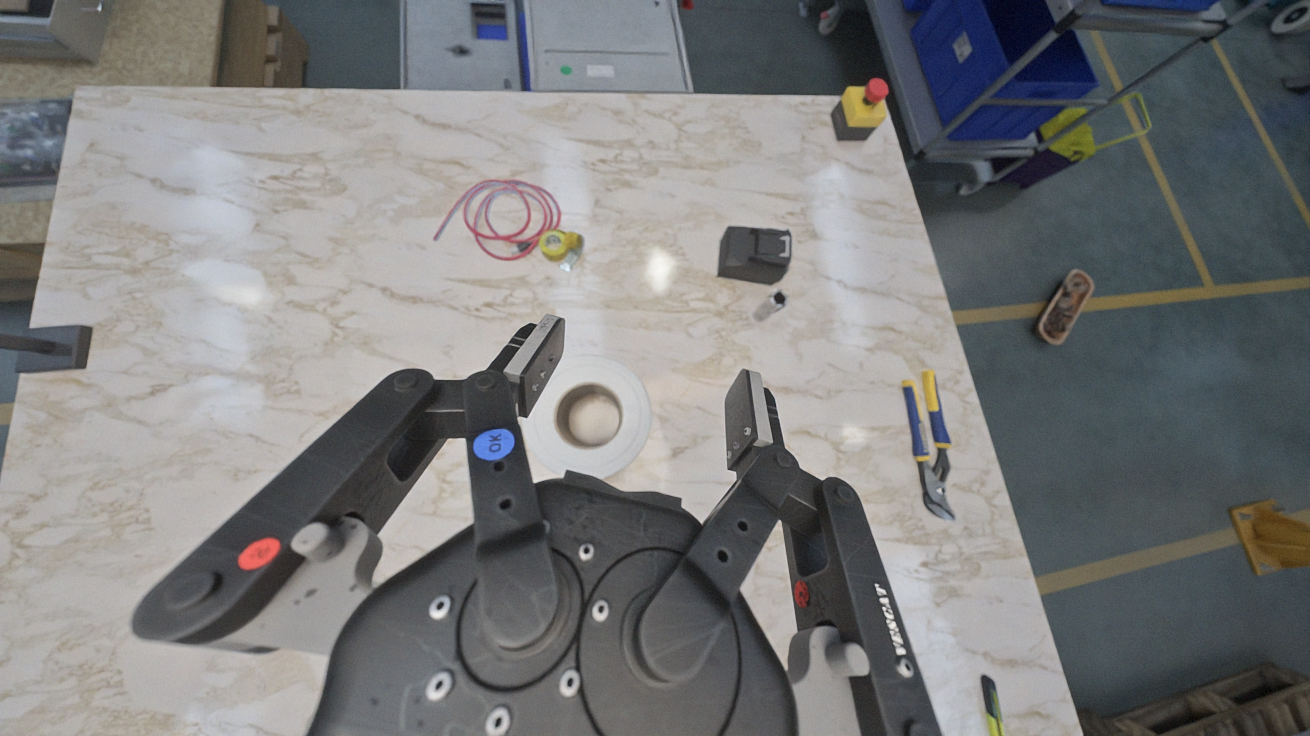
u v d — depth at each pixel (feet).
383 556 1.357
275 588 0.180
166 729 1.175
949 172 4.979
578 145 1.842
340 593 0.189
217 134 1.597
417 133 1.731
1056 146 4.737
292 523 0.188
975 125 4.167
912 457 1.743
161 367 1.383
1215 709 4.085
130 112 1.564
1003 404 4.854
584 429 1.555
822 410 1.728
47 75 3.056
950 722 1.517
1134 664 4.353
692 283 1.771
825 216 1.966
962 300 5.116
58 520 1.246
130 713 1.170
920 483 1.721
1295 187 6.720
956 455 1.778
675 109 1.974
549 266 1.686
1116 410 5.095
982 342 5.015
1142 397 5.207
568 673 0.169
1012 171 5.290
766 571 1.539
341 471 0.213
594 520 0.233
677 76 2.838
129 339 1.387
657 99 1.971
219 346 1.425
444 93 1.796
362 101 1.726
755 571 1.533
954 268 5.214
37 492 1.253
